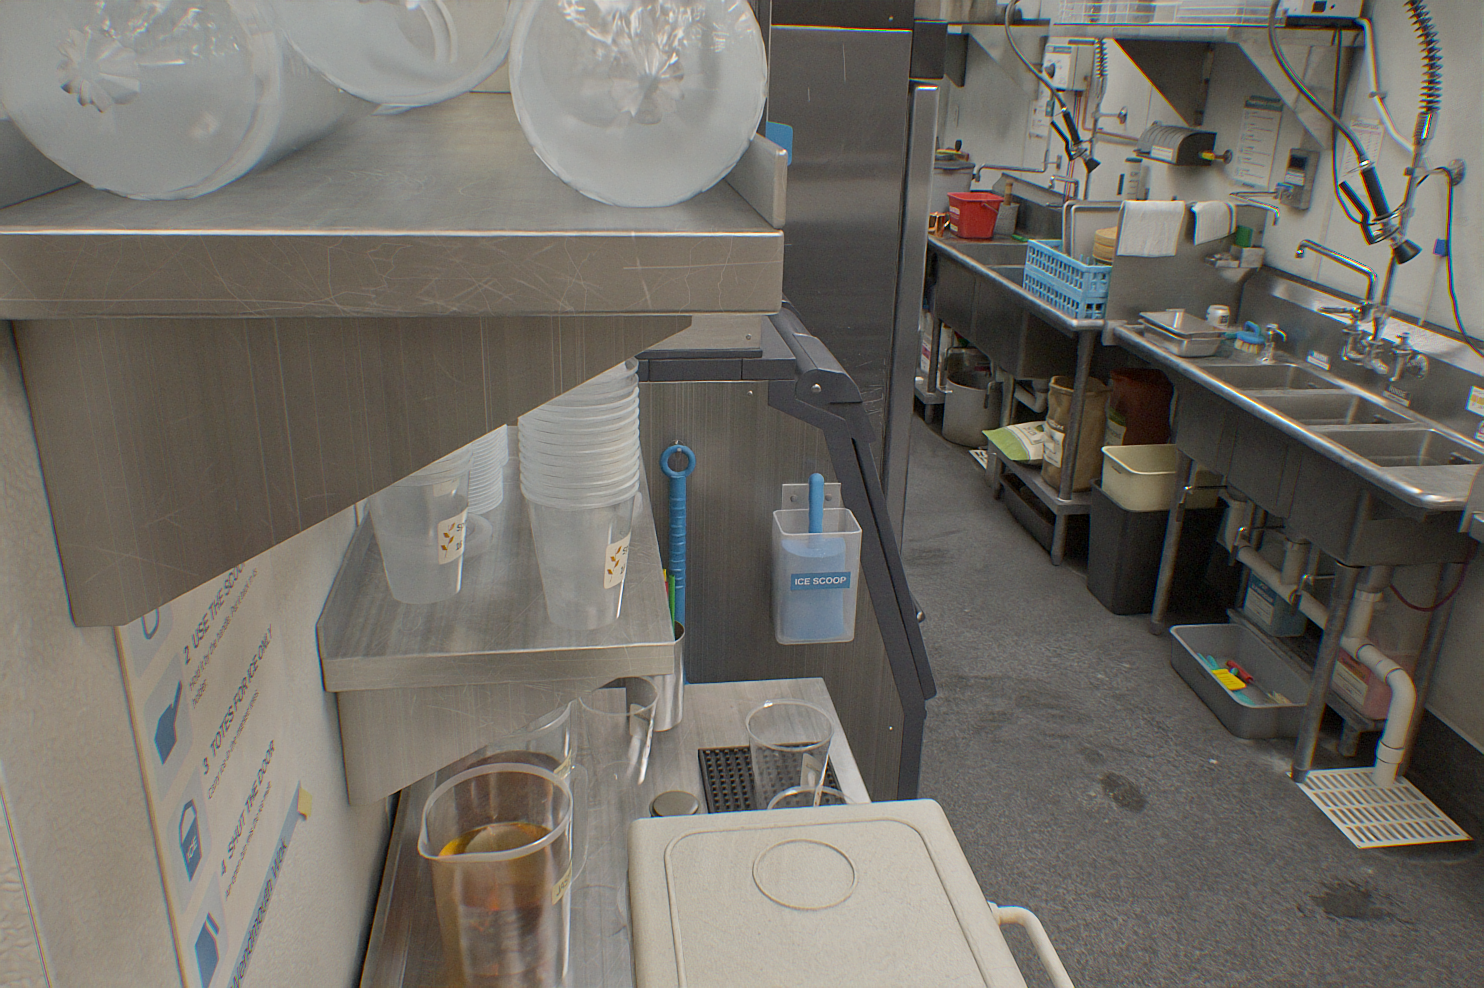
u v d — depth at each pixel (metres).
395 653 0.940
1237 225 3.698
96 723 0.501
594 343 0.468
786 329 2.150
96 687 0.502
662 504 1.951
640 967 0.825
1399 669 2.819
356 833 1.060
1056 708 3.290
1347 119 3.306
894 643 2.115
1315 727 2.918
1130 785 2.961
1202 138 3.980
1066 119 4.617
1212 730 3.207
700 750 1.480
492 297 0.417
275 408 0.459
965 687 3.382
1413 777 3.027
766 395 1.906
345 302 0.411
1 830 0.423
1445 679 2.994
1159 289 3.740
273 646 0.783
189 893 0.605
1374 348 3.046
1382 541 2.723
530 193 0.493
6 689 0.418
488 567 1.092
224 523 0.474
